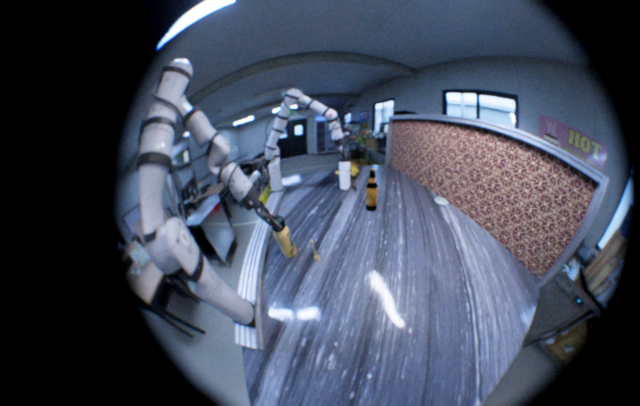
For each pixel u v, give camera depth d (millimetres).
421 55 1069
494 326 128
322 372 80
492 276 323
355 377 82
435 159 948
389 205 832
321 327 221
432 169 1000
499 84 560
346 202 843
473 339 127
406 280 396
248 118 3317
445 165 866
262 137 5144
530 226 290
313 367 88
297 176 1245
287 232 409
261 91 1645
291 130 5900
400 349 169
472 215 694
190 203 651
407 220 704
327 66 1548
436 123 842
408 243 558
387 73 2030
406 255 499
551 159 143
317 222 655
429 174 1042
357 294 346
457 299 290
